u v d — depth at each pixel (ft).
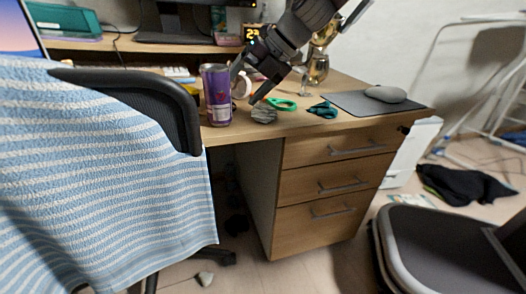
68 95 0.883
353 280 3.079
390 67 4.267
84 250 1.296
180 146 1.229
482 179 4.358
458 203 4.250
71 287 1.597
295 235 2.886
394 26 3.808
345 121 1.833
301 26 1.449
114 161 1.112
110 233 1.347
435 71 4.668
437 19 3.987
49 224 1.142
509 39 4.752
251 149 2.984
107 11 2.650
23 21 1.792
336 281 3.054
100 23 2.488
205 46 2.454
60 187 1.079
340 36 3.610
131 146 1.081
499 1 4.167
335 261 3.270
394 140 2.319
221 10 2.653
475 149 6.007
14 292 1.278
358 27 3.620
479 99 5.619
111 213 1.291
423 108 2.095
